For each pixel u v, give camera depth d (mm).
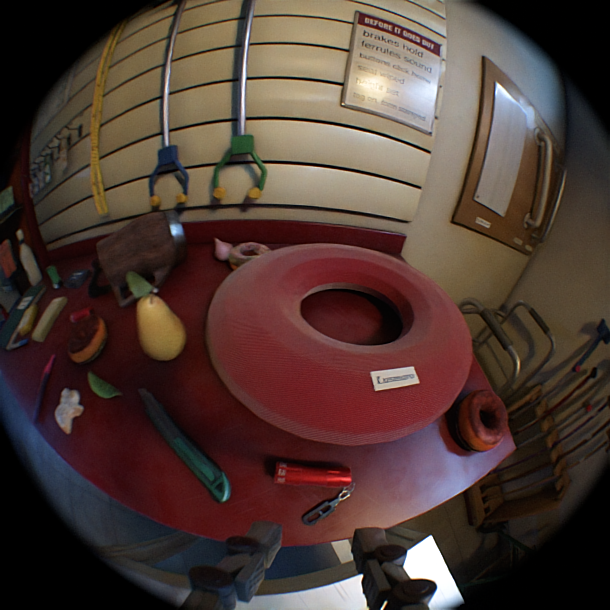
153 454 112
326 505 112
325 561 232
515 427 535
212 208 408
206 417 163
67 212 237
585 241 232
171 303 278
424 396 144
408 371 158
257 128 289
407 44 132
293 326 192
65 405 78
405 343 198
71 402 89
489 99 186
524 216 431
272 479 128
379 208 433
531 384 527
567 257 359
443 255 562
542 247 510
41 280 218
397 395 143
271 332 178
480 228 477
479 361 947
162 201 348
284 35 133
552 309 466
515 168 311
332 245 343
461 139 311
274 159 340
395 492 120
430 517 443
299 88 237
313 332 200
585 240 230
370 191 404
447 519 401
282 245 474
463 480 115
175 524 61
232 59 161
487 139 280
